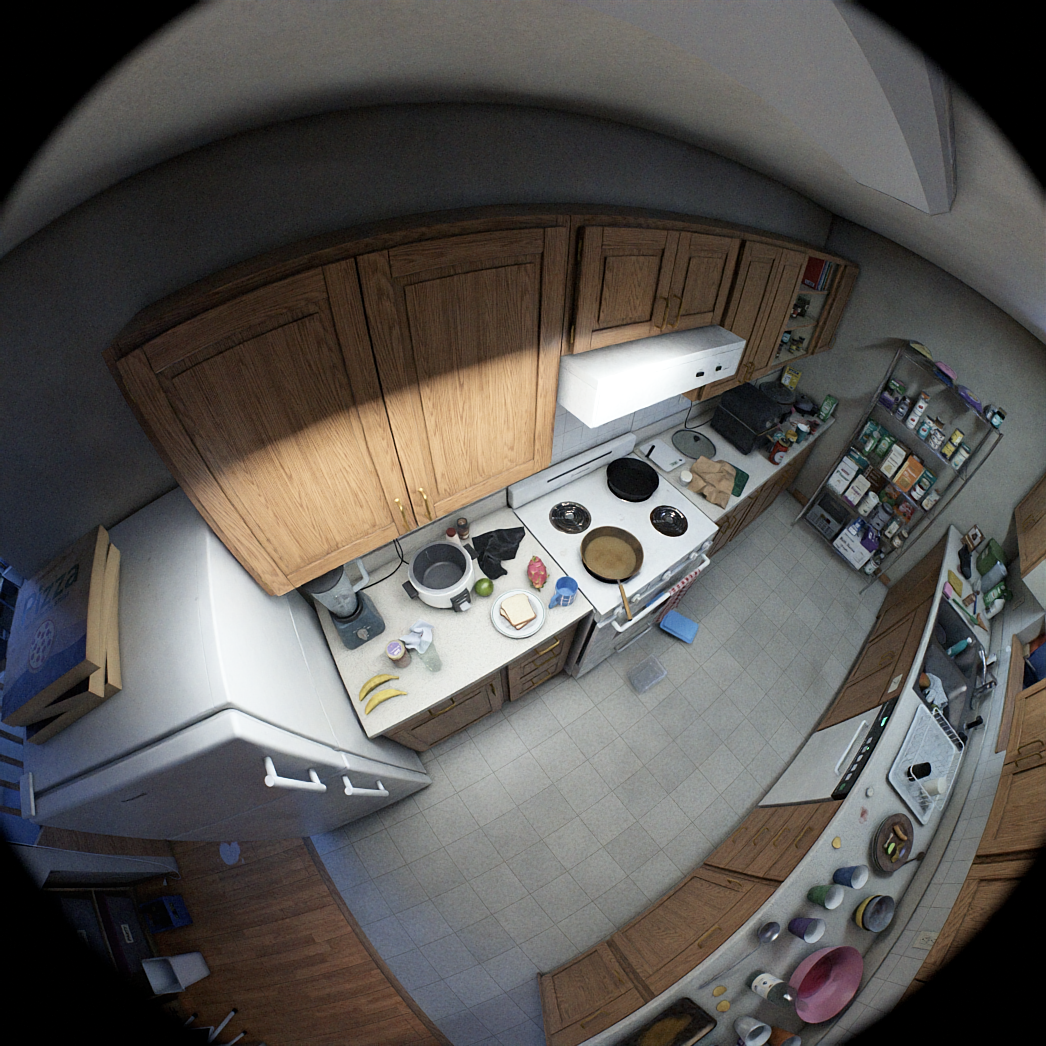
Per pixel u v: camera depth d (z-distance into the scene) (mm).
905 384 1822
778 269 1199
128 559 624
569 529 1737
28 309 265
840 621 2320
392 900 1267
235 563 796
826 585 2533
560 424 1635
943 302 1285
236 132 360
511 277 712
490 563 1529
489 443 1019
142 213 355
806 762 1479
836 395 2392
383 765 1125
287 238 616
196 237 478
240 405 559
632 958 834
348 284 541
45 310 302
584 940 1160
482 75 371
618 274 849
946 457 1531
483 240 617
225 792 541
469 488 1094
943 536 1884
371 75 298
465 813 1634
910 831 677
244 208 505
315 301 532
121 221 331
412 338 692
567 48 250
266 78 196
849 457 2424
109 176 219
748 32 80
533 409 1033
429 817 1604
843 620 2324
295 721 687
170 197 376
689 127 633
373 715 1158
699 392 1528
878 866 640
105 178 216
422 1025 748
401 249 549
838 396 2380
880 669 1566
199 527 698
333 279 519
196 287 477
